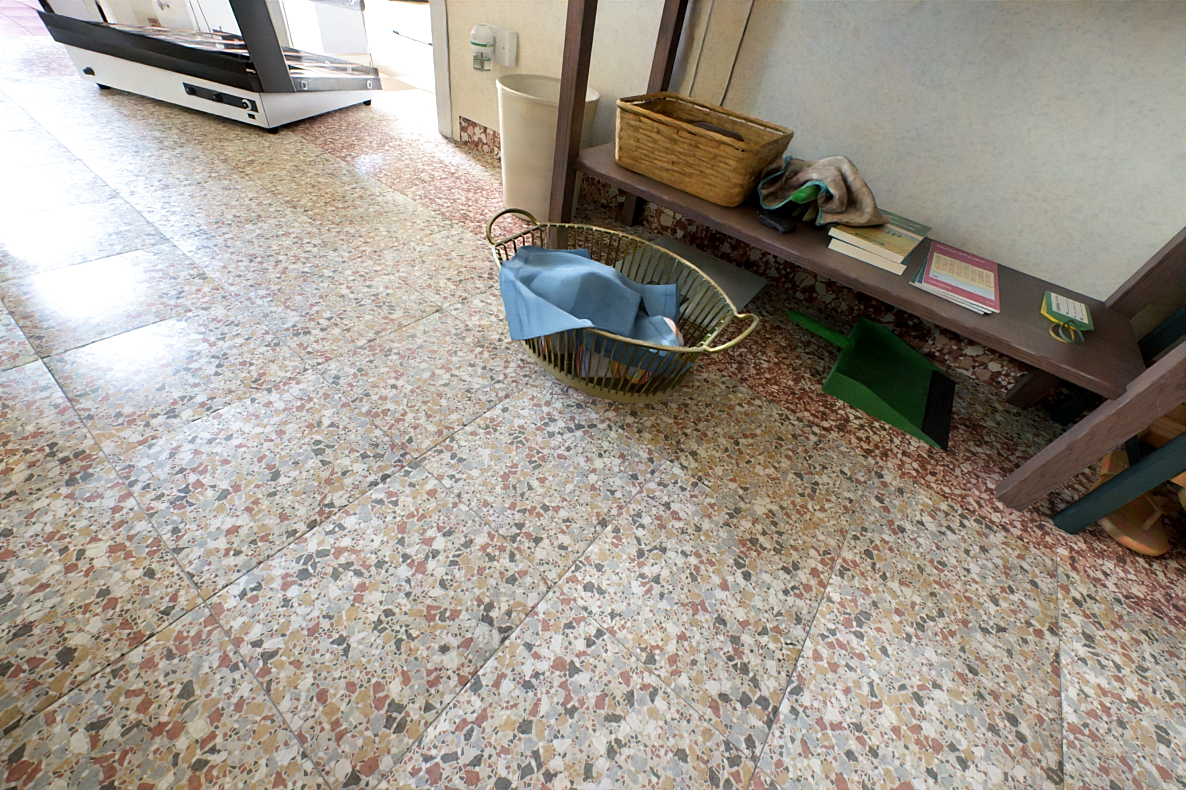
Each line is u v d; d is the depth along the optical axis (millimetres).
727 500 640
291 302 815
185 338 715
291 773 378
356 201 1129
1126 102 670
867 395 801
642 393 729
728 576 557
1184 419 652
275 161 1231
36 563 463
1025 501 686
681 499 628
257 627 449
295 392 669
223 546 500
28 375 625
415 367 741
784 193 847
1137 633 579
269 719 401
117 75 1359
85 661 412
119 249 856
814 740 447
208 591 466
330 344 751
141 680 408
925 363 941
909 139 837
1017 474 692
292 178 1171
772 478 678
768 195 833
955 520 669
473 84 1397
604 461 657
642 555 561
